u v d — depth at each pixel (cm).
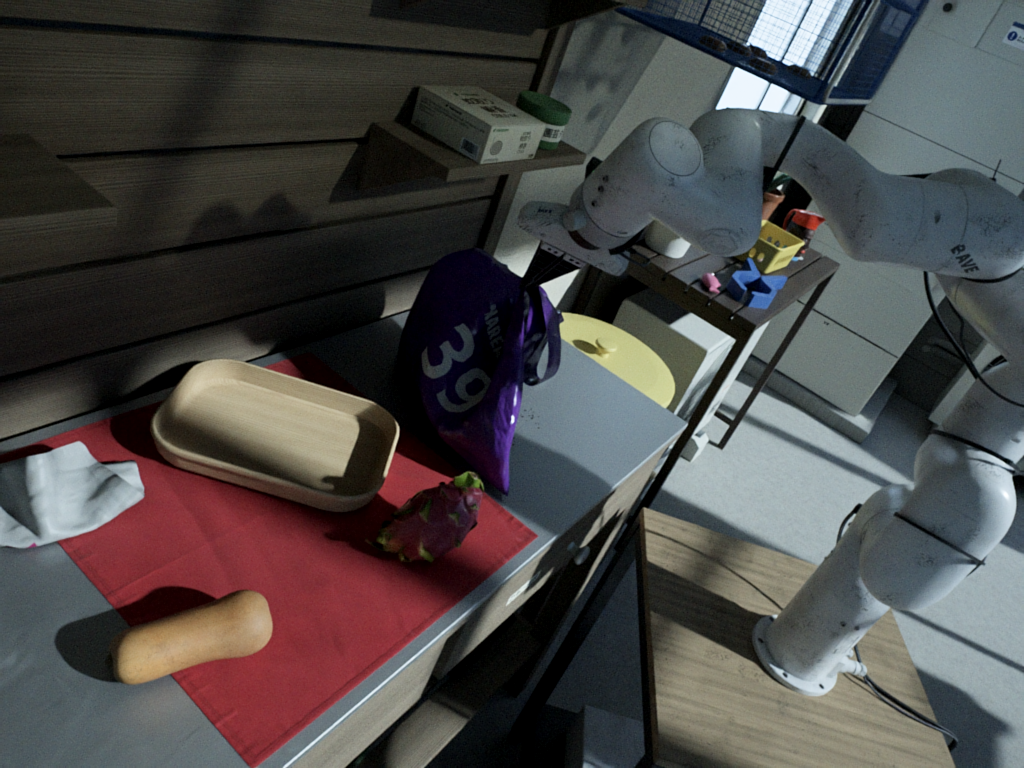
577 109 144.5
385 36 90.6
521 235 156.0
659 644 99.9
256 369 96.3
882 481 301.2
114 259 79.7
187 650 62.5
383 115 98.1
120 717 60.3
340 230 104.4
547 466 105.3
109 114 69.4
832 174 71.5
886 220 67.5
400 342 108.8
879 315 305.0
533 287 93.1
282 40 84.1
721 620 107.4
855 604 93.7
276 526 81.1
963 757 195.4
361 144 98.0
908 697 107.0
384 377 109.7
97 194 60.1
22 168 59.5
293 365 104.8
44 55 62.1
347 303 115.3
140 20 66.7
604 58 141.6
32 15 59.7
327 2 81.2
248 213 89.5
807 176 74.4
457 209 124.5
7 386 77.1
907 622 233.4
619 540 214.6
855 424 319.4
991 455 77.6
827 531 259.6
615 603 199.6
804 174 74.5
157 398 91.0
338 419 98.0
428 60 98.8
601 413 121.1
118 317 83.2
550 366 95.6
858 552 94.3
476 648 149.4
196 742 60.7
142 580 70.7
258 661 68.0
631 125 167.4
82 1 62.1
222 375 96.2
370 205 106.4
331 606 75.3
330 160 95.2
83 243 74.7
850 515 100.6
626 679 180.6
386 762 125.6
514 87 117.5
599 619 193.3
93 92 67.1
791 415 321.8
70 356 81.1
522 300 93.6
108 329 83.0
